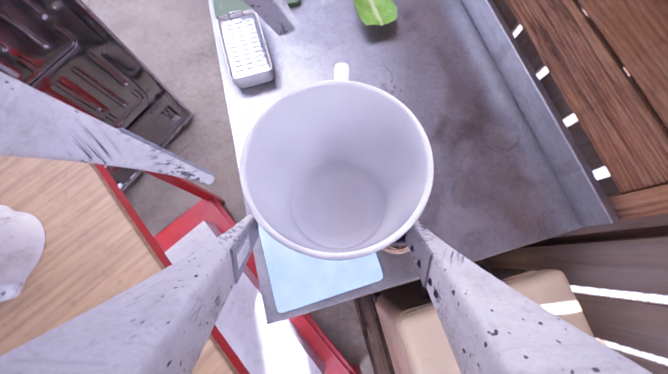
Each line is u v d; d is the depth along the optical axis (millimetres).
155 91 1225
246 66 561
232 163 1442
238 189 1400
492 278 83
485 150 548
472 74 601
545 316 68
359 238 179
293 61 608
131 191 1393
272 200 146
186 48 1658
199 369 417
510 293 76
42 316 436
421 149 119
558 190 525
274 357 963
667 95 354
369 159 179
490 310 69
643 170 404
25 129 61
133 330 59
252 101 577
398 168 153
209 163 1441
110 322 61
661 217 433
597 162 512
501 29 567
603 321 585
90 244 470
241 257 105
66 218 483
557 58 490
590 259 579
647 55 363
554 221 507
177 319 65
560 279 505
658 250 449
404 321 490
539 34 512
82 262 461
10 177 504
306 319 1091
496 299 73
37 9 752
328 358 1051
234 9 636
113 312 64
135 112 1181
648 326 495
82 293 447
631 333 530
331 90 129
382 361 831
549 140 525
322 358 1051
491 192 523
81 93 960
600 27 410
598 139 457
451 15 651
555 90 558
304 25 638
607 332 582
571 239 636
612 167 447
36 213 485
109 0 1771
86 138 70
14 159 515
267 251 485
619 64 403
